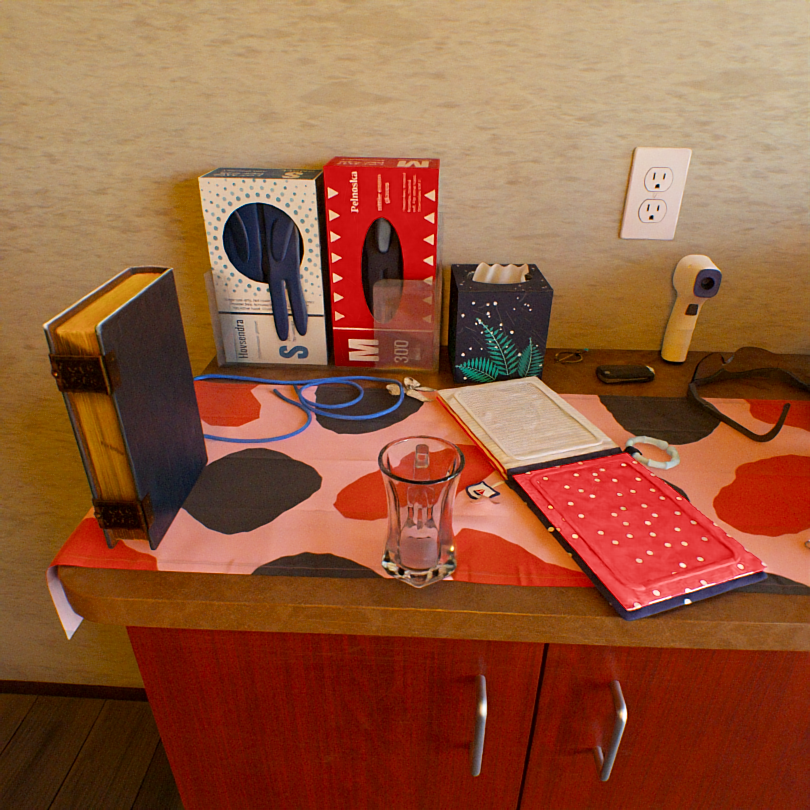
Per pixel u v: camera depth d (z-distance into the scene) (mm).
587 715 572
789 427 726
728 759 600
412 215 745
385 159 777
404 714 581
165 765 1242
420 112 776
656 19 718
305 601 484
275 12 728
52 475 1076
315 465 644
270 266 788
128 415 473
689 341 858
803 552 540
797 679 539
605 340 916
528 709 571
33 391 994
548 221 835
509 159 799
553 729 584
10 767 1234
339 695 571
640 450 679
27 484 1088
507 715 576
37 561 1178
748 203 815
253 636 536
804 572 519
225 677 564
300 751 616
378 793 648
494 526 562
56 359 436
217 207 752
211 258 783
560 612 478
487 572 513
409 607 480
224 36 742
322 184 787
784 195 808
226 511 577
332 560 522
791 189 804
